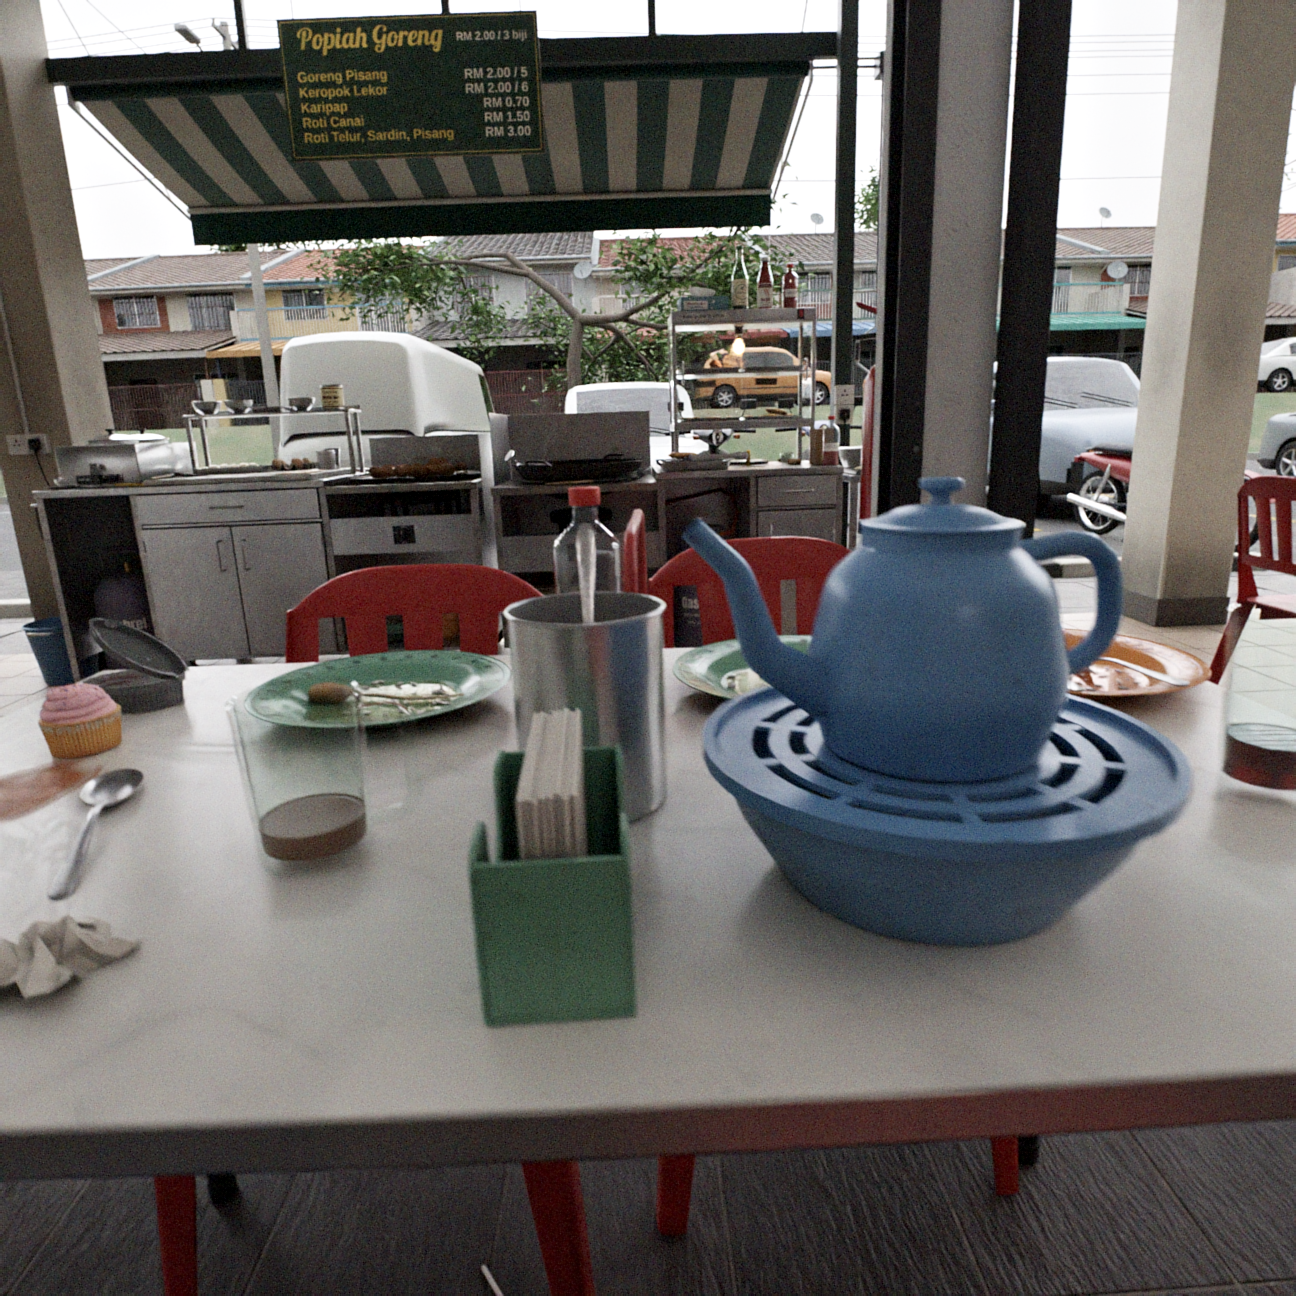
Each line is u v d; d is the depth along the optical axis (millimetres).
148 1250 1057
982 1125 326
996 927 394
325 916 456
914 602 395
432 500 3584
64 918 413
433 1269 1025
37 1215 1109
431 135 2968
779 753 459
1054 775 424
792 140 4168
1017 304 1434
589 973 362
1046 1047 342
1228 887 452
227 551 3396
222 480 3351
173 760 692
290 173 4334
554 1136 322
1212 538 3930
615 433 3977
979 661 388
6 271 3500
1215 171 3523
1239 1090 325
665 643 1328
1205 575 3975
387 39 2887
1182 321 3739
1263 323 3687
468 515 3403
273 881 495
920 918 394
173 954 426
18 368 3600
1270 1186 1090
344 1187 1143
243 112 3830
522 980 361
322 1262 1037
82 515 3624
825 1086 327
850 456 3673
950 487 420
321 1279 1015
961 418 1551
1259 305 3667
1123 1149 1158
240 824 571
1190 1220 1051
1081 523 7310
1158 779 409
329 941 433
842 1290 983
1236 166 3520
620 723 531
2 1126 318
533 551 3447
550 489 3376
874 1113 323
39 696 3516
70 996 394
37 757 708
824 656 435
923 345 1434
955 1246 1031
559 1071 339
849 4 3471
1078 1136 1183
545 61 3619
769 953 411
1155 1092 324
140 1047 359
